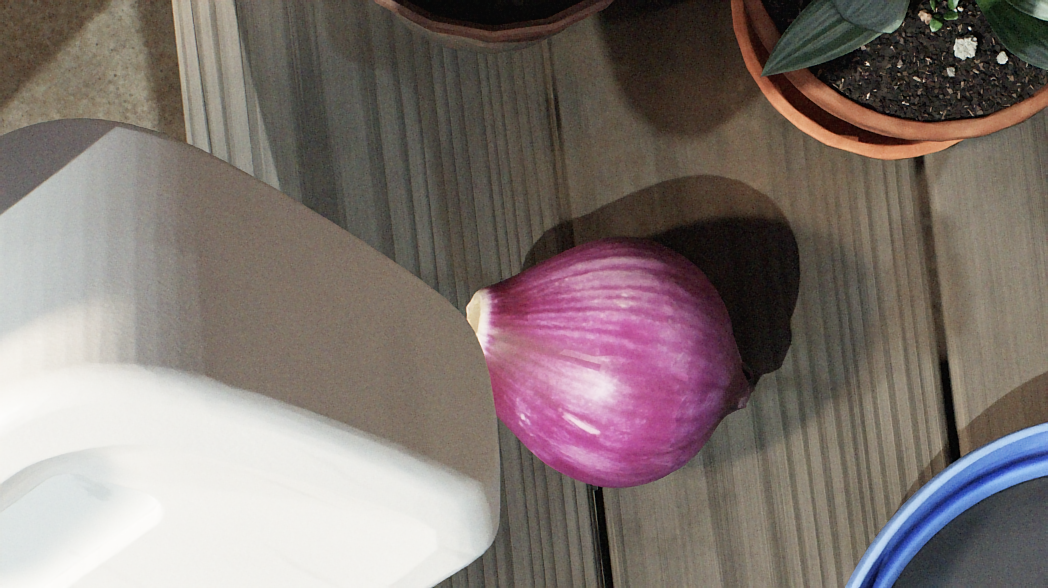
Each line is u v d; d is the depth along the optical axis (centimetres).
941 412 82.8
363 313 36.5
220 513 35.7
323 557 36.7
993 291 83.3
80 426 33.0
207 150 79.5
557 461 77.1
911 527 81.3
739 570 81.3
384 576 37.2
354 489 35.3
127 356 33.0
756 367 81.9
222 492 35.4
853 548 82.0
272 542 36.3
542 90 81.4
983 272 83.3
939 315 84.0
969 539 82.2
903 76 74.0
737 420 81.6
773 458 81.8
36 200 34.6
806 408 82.0
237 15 79.9
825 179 82.6
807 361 82.2
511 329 75.8
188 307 34.0
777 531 81.6
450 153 80.7
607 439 75.9
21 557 36.0
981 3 73.5
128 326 33.3
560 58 81.5
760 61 81.2
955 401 83.1
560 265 76.8
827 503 81.9
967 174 83.4
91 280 33.6
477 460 36.7
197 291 34.3
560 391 75.5
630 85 81.8
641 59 81.9
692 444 77.5
